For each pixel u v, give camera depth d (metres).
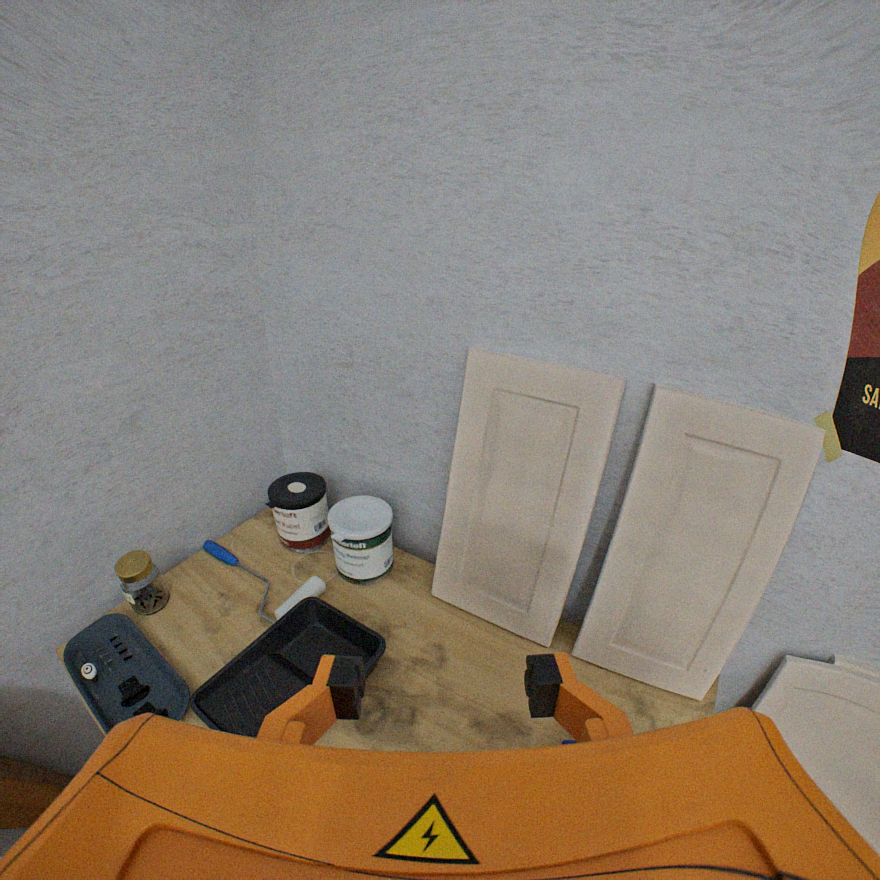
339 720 0.513
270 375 0.888
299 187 0.654
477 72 0.438
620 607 0.555
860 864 0.054
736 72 0.283
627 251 0.451
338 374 0.779
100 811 0.059
